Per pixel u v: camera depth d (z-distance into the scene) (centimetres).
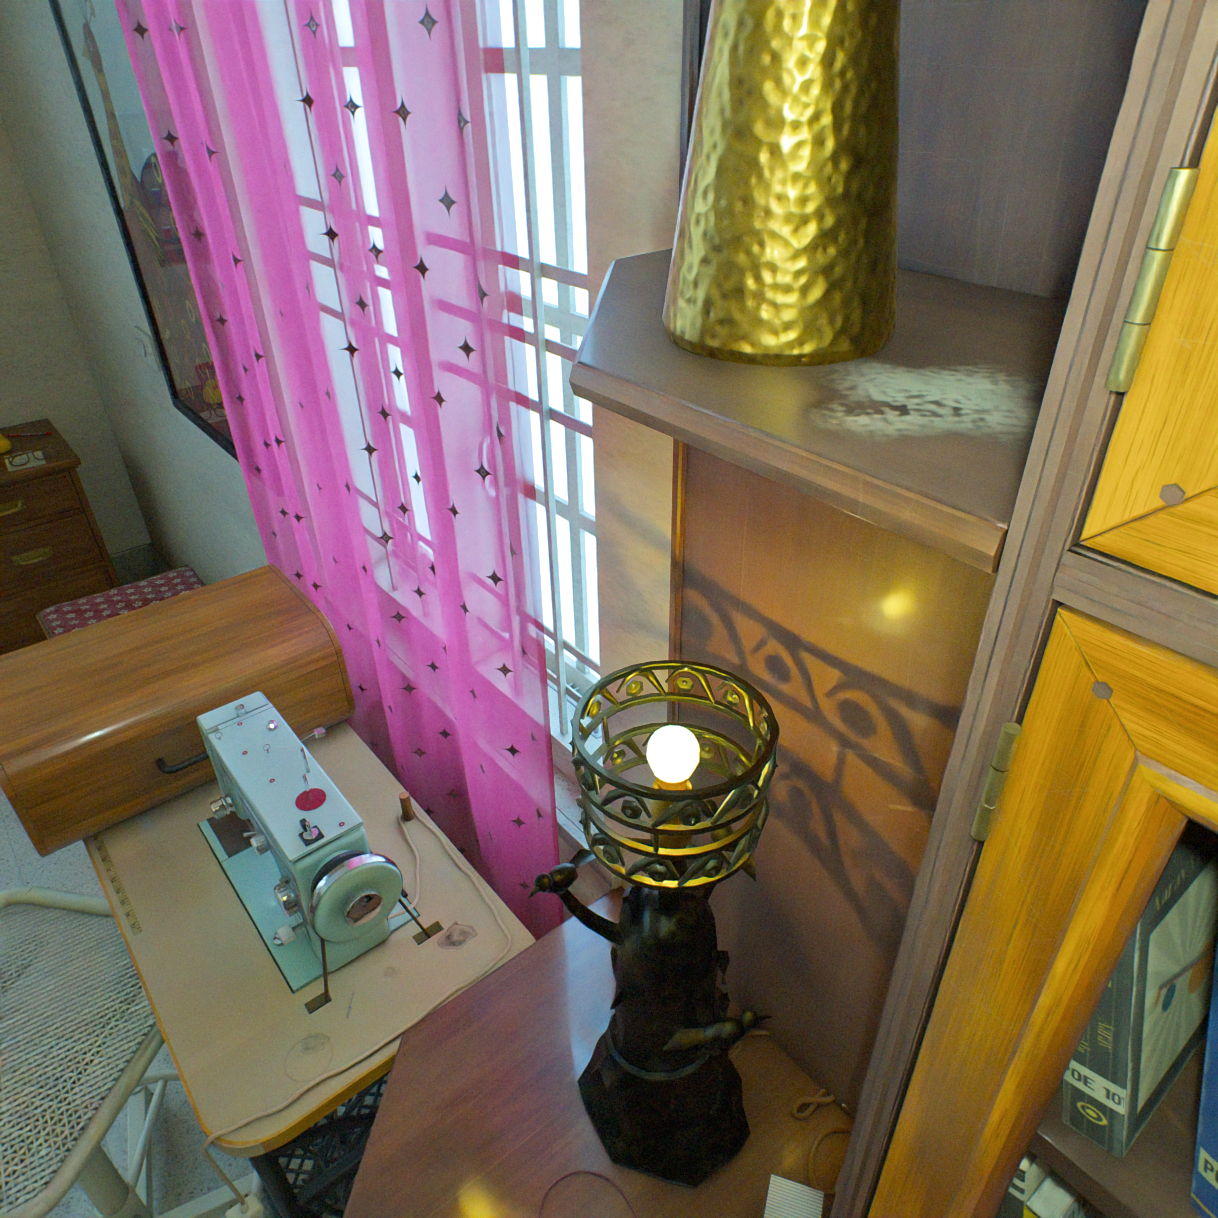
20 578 280.3
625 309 46.7
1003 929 32.0
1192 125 19.1
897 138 36.8
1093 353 22.2
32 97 223.8
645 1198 87.6
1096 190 43.8
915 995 37.2
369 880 101.8
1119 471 23.0
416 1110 95.1
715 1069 88.9
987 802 29.8
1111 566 24.1
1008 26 44.3
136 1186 152.7
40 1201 103.7
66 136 210.9
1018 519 25.6
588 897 130.7
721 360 39.3
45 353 297.3
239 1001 110.5
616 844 65.1
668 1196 87.7
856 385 36.3
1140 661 24.4
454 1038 101.8
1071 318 22.4
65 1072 116.4
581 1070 98.4
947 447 30.8
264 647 138.5
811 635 71.4
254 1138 96.8
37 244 283.7
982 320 43.9
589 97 70.3
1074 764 27.2
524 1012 104.3
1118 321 21.6
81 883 225.9
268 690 138.5
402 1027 107.2
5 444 277.5
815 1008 91.3
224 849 130.8
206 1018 108.6
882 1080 41.0
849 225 36.1
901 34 48.5
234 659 136.0
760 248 36.4
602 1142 92.0
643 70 65.0
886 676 66.6
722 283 37.8
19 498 270.8
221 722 122.6
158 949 116.9
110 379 284.9
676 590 83.1
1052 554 25.2
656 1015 78.6
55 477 275.0
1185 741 24.2
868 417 33.3
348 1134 162.7
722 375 37.6
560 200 100.3
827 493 30.5
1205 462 21.3
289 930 111.1
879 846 74.3
